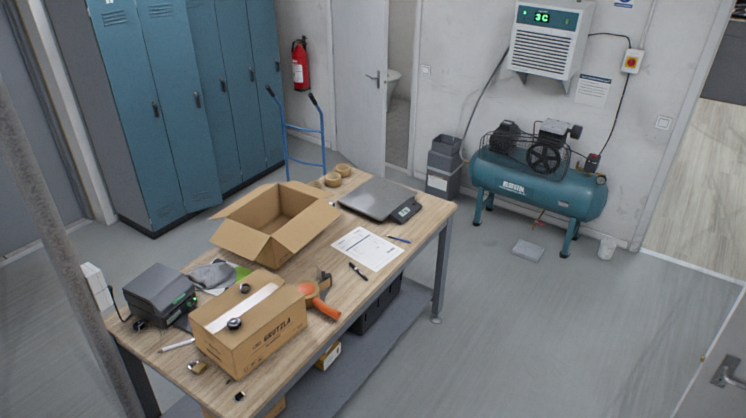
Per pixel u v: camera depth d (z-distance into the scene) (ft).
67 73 11.007
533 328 10.287
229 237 7.131
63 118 11.506
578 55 10.571
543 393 8.983
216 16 11.817
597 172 11.305
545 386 9.109
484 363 9.519
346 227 8.278
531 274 11.700
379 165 14.541
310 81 16.037
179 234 12.766
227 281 7.096
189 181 12.576
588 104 11.475
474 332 10.168
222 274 7.092
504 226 13.308
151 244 12.402
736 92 22.188
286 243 6.971
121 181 11.984
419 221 8.459
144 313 6.362
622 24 10.356
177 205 12.622
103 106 10.773
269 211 8.220
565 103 11.766
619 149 11.551
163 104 11.335
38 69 11.027
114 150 11.440
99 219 13.116
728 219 13.771
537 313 10.646
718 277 11.722
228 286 7.009
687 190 15.041
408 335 10.071
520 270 11.814
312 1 14.544
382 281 7.204
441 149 13.408
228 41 12.337
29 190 4.820
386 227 8.297
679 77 10.216
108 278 11.334
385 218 8.398
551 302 10.932
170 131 11.714
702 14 9.526
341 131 16.090
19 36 10.623
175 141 11.893
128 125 10.808
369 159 14.974
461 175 14.395
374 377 9.209
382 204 8.608
